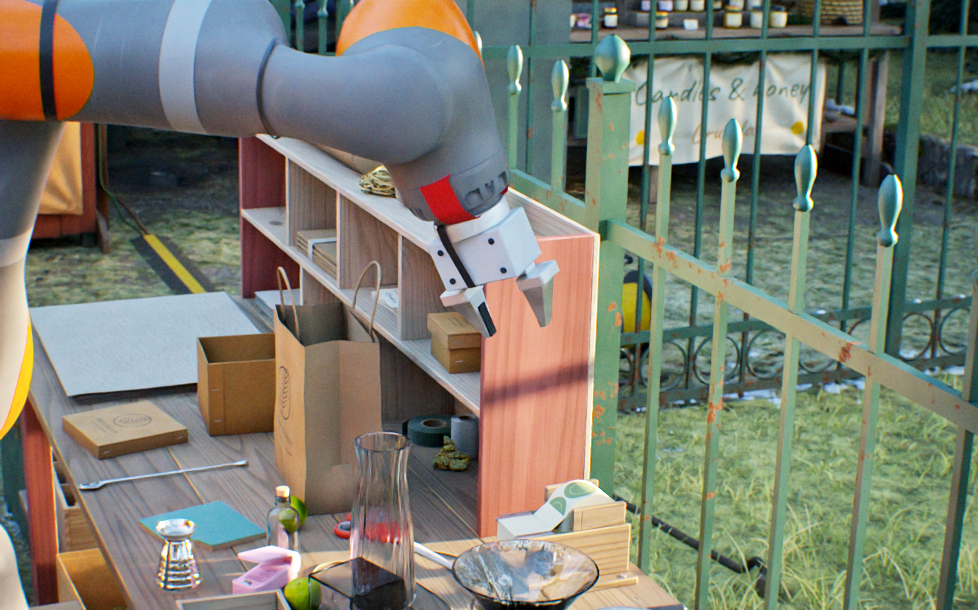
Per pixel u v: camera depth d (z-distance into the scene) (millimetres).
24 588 3946
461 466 2443
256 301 3227
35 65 1489
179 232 7211
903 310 5467
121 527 2228
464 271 1553
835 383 5535
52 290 6331
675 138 7831
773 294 6521
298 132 1474
